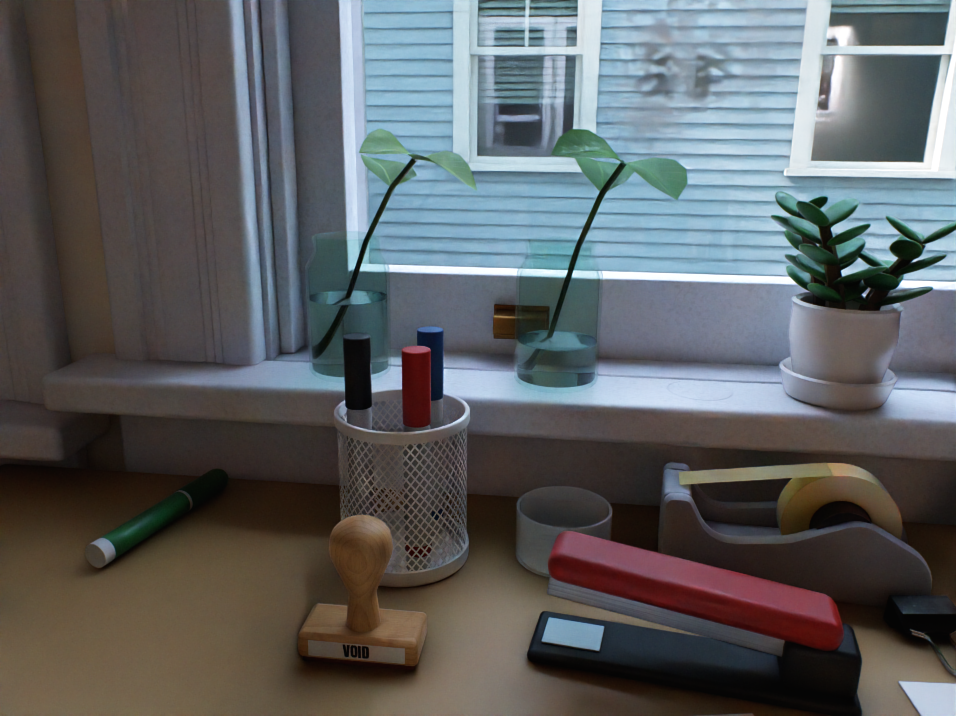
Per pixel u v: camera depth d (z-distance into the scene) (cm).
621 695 38.5
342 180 62.3
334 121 61.2
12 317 62.0
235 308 59.2
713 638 39.0
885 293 51.5
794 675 37.6
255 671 40.0
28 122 58.3
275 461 62.7
